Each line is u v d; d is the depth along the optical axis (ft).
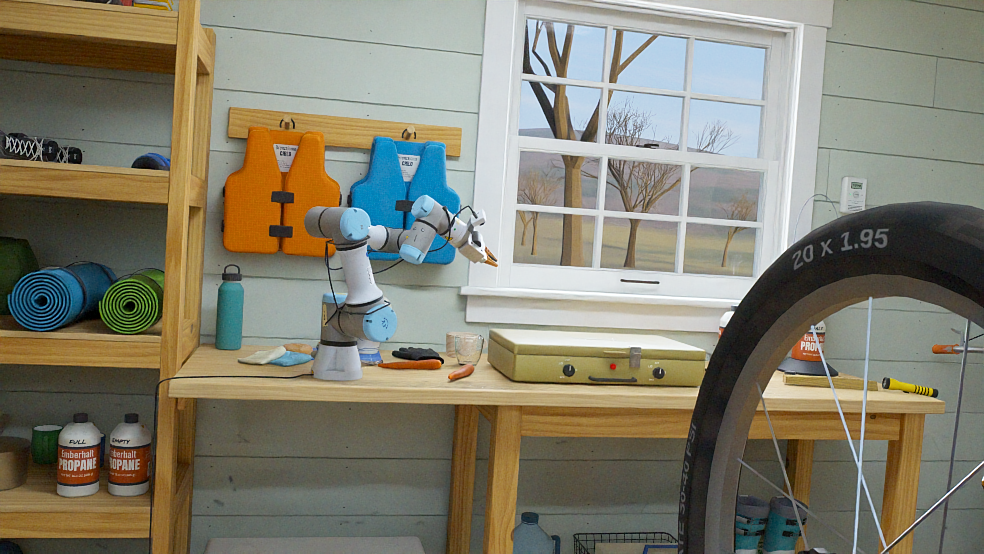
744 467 9.709
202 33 7.169
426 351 8.180
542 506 9.219
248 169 7.957
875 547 10.144
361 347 8.215
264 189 8.042
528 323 9.012
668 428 7.348
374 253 8.387
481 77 8.767
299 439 8.628
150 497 7.017
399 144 8.411
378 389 6.600
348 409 8.715
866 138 9.800
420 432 8.888
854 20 9.681
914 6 9.837
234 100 8.308
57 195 6.521
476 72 8.796
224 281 7.963
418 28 8.644
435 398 6.699
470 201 8.860
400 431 8.842
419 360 7.954
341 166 8.561
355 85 8.544
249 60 8.315
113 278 7.833
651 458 9.457
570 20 9.279
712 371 2.270
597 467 9.328
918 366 10.125
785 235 9.625
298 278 8.539
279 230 8.152
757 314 2.080
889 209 1.660
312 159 8.056
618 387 7.348
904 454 7.795
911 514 7.850
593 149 9.264
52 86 7.952
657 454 9.469
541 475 9.197
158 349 6.743
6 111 7.880
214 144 8.292
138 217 8.181
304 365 7.405
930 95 9.950
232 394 6.369
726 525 2.309
